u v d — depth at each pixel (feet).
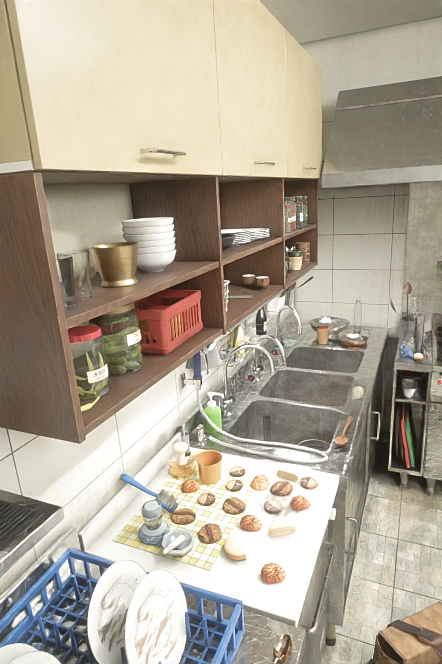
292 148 6.505
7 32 2.156
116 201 4.584
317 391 8.418
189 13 3.570
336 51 9.468
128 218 4.790
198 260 4.705
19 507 2.888
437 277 9.962
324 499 4.865
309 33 9.069
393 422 8.964
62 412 2.804
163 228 3.984
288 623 3.553
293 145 6.541
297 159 6.792
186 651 3.293
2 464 3.536
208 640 3.312
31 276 2.567
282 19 8.239
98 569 4.125
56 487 4.102
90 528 4.393
